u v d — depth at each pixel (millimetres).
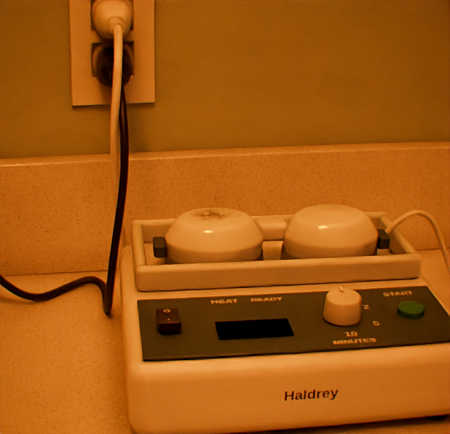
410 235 807
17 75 712
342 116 777
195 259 596
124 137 634
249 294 587
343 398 525
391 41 760
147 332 533
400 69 771
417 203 797
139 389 505
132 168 736
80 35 705
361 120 782
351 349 522
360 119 781
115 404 568
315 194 775
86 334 657
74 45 707
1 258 743
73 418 551
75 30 703
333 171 770
